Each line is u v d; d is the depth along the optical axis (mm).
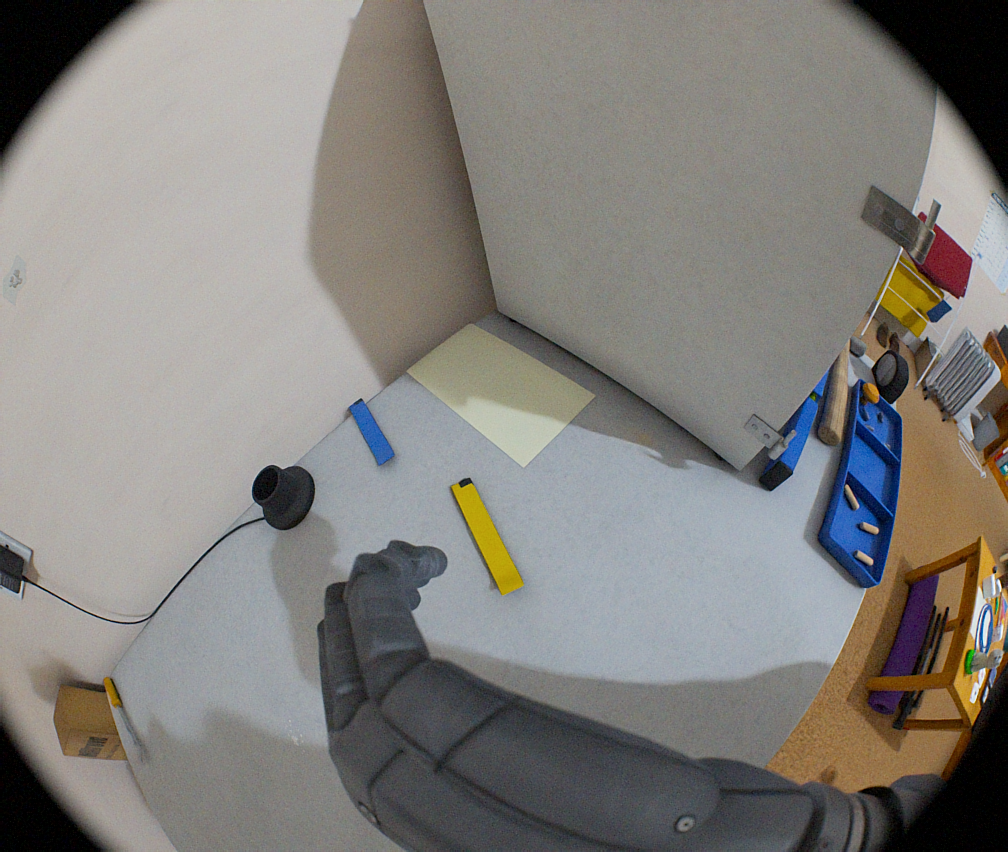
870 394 231
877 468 209
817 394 241
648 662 197
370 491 318
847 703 390
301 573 281
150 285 153
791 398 165
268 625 254
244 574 288
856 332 1150
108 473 186
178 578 317
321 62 119
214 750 165
